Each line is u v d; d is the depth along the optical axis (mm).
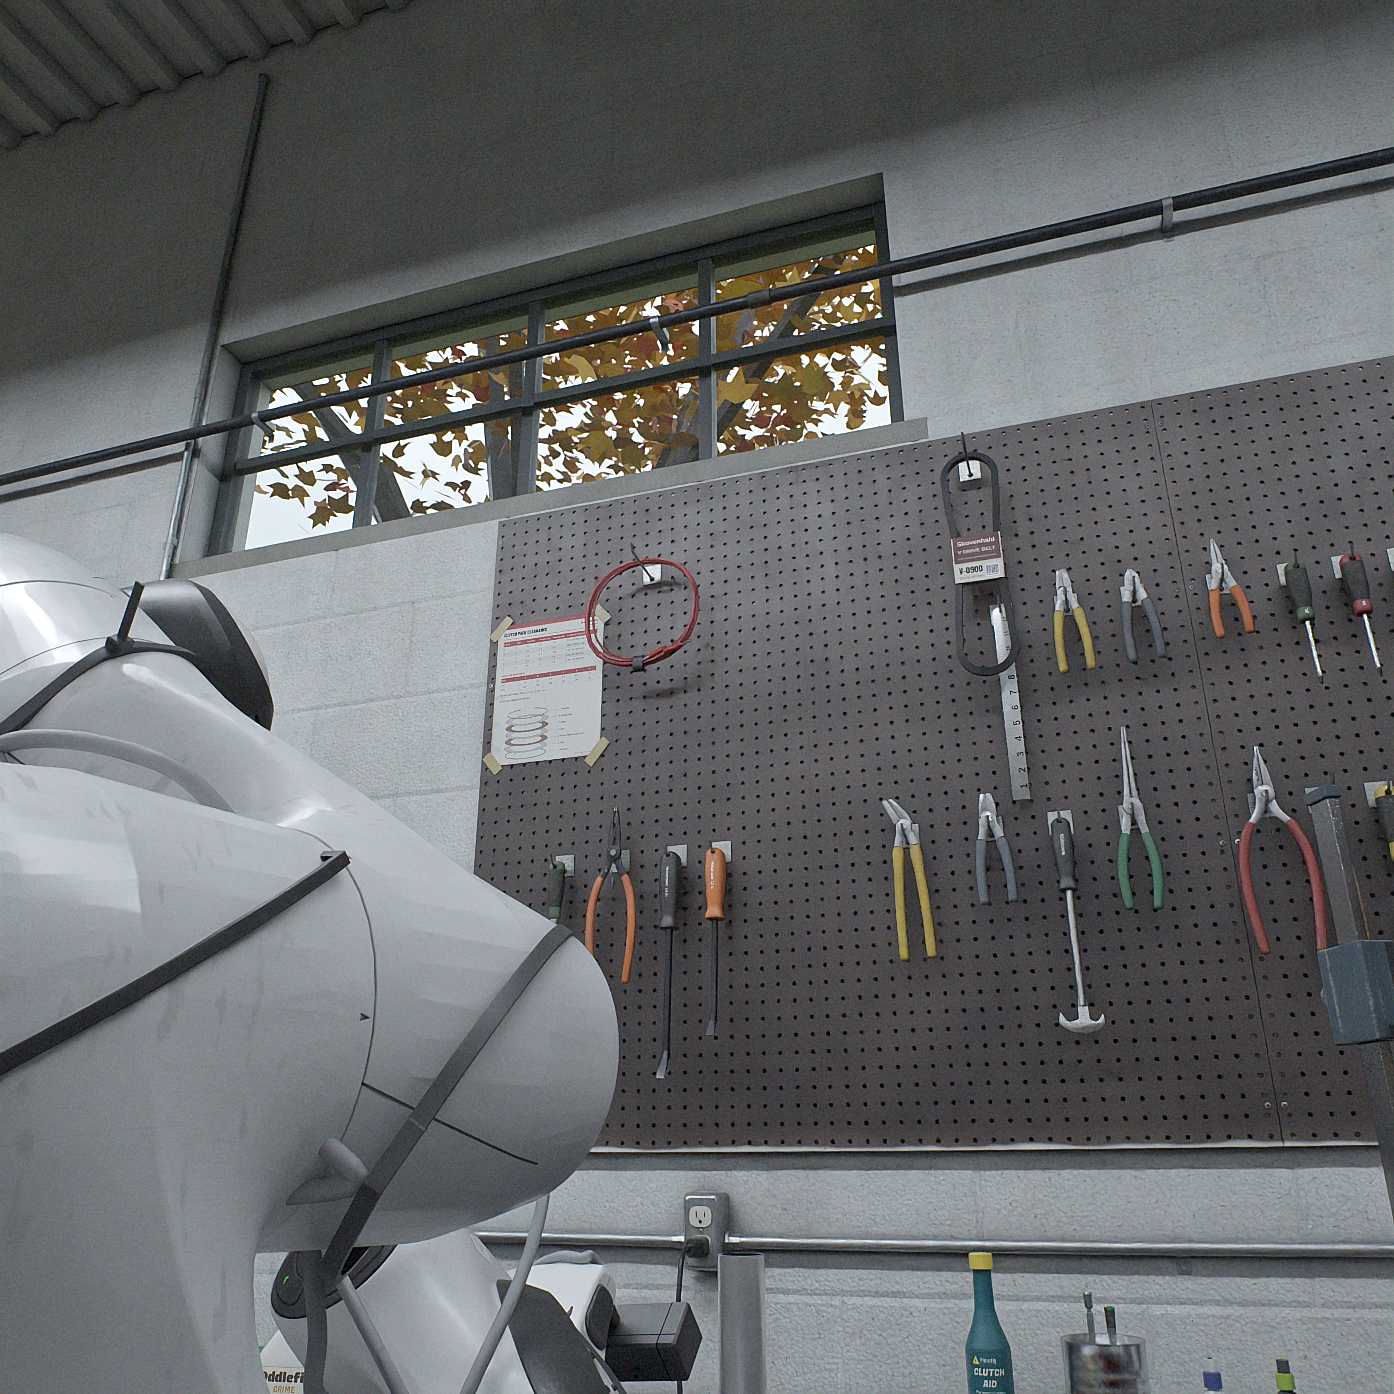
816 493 2066
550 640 2139
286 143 3012
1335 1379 1391
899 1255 1600
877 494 2024
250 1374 233
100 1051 221
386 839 346
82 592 412
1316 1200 1463
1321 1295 1426
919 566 1948
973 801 1775
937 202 2238
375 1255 461
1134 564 1826
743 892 1843
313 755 2251
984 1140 1599
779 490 2094
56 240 3209
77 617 388
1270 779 1615
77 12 3097
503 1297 475
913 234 2229
